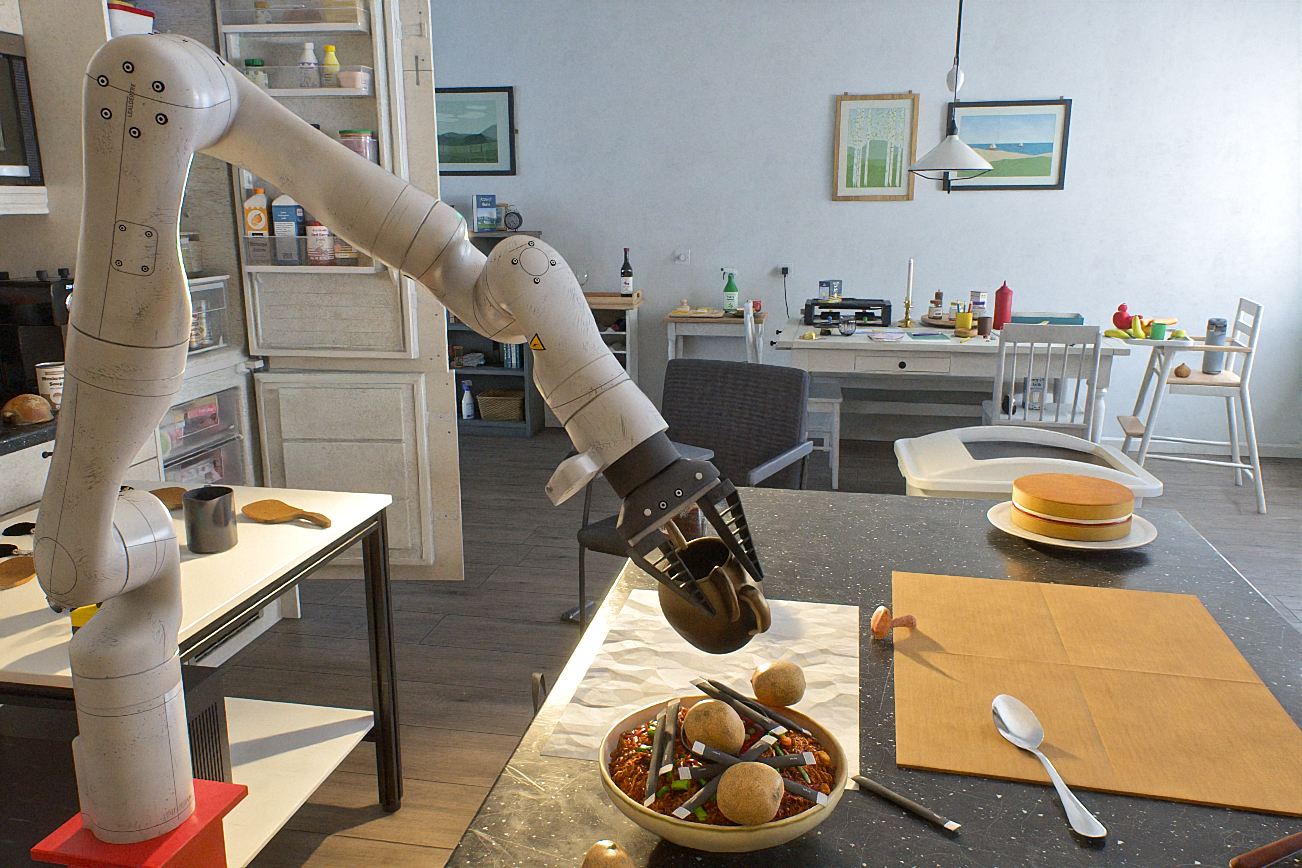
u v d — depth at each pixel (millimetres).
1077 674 1124
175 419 3053
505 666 3158
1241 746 981
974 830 858
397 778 2430
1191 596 1338
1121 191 5445
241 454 3307
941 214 5645
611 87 5838
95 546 900
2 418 2359
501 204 6096
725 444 3323
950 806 891
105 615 988
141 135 775
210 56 820
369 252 842
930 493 2520
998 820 871
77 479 883
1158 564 1460
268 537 2015
